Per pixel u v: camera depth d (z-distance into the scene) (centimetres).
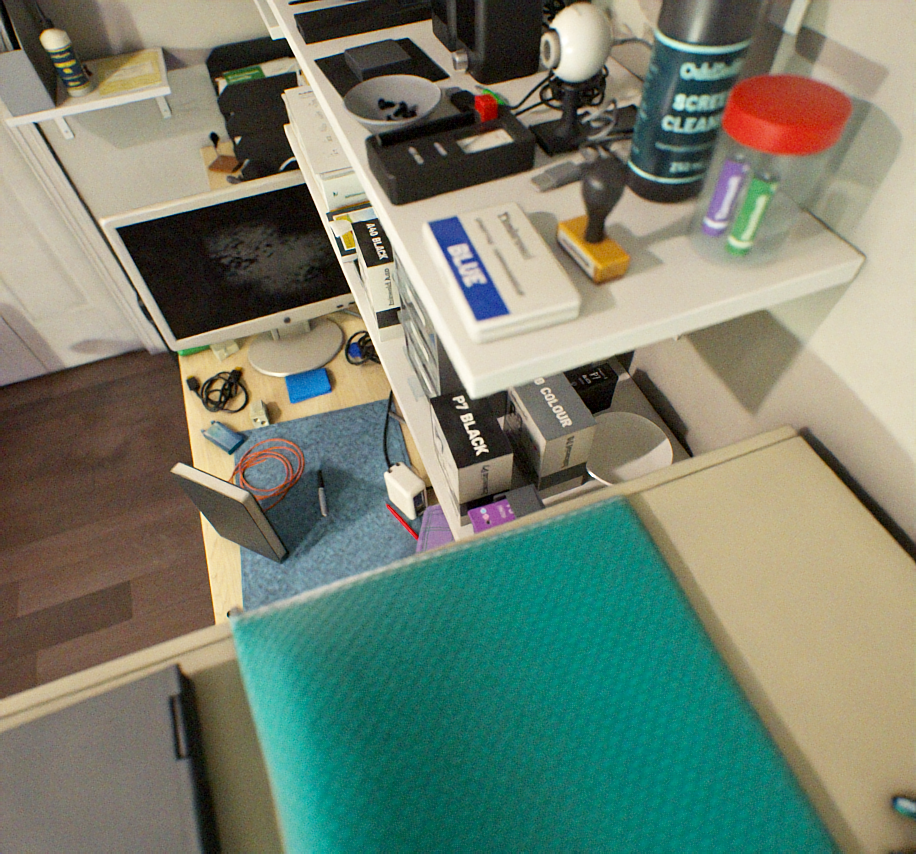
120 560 186.2
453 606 35.4
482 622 35.1
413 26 59.6
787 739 32.0
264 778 32.2
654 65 34.8
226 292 116.4
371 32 59.3
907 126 31.8
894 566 37.3
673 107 35.2
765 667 34.2
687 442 61.5
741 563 37.9
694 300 34.8
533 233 36.7
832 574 37.2
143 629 173.0
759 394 49.1
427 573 36.8
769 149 30.1
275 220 109.5
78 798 30.0
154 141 180.7
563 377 54.8
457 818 27.5
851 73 33.8
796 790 29.8
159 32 160.8
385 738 28.7
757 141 30.2
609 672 33.8
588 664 34.1
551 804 29.6
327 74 53.9
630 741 31.7
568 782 30.5
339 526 105.6
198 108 177.9
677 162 37.5
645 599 35.8
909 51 30.6
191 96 174.9
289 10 63.6
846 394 40.9
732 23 31.3
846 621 35.5
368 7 59.9
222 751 33.1
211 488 86.5
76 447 213.0
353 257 82.3
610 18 52.3
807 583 36.9
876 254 35.7
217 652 36.3
